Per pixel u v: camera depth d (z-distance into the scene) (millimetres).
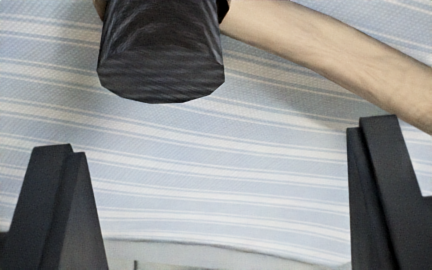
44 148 142
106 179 339
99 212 365
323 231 396
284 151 320
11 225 126
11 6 234
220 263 439
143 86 201
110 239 399
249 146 315
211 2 198
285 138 310
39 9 235
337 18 242
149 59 191
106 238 397
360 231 134
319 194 358
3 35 246
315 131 306
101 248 151
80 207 137
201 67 194
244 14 214
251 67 265
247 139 310
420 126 264
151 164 327
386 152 132
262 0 218
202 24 192
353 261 151
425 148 320
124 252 421
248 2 215
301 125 301
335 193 357
